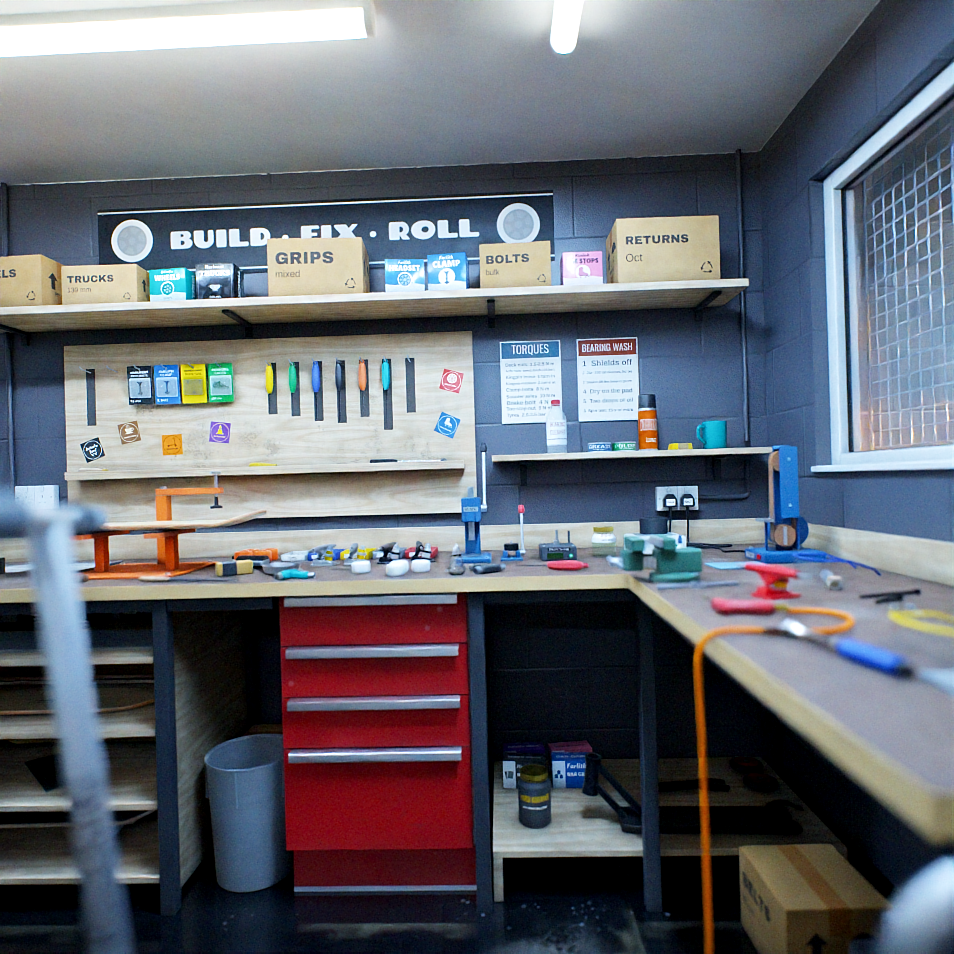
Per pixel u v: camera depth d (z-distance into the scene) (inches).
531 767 78.45
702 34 69.34
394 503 95.49
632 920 67.96
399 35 68.13
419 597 70.17
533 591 69.72
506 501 95.97
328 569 78.80
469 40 69.21
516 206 95.78
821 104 76.78
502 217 95.84
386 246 96.41
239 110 80.83
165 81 74.66
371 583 68.91
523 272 87.06
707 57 73.19
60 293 92.05
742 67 75.18
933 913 12.95
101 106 79.15
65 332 98.17
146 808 71.31
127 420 96.81
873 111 66.47
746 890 65.25
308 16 62.42
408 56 71.52
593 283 86.97
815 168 78.63
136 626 87.49
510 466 95.95
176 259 97.45
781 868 62.93
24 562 97.03
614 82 77.33
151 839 78.95
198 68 72.52
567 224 95.68
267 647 97.15
